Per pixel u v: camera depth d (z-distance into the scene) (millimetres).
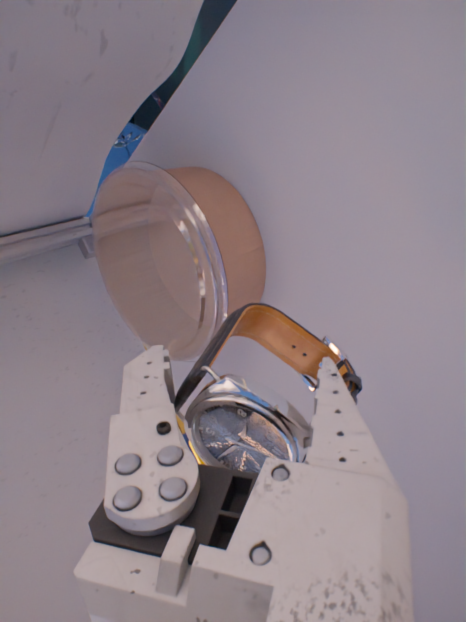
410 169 241
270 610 80
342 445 121
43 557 413
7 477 412
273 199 312
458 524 299
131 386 153
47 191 425
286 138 288
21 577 400
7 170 372
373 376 305
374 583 82
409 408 294
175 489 98
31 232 459
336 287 301
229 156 326
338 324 310
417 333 271
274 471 107
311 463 116
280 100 281
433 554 323
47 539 419
